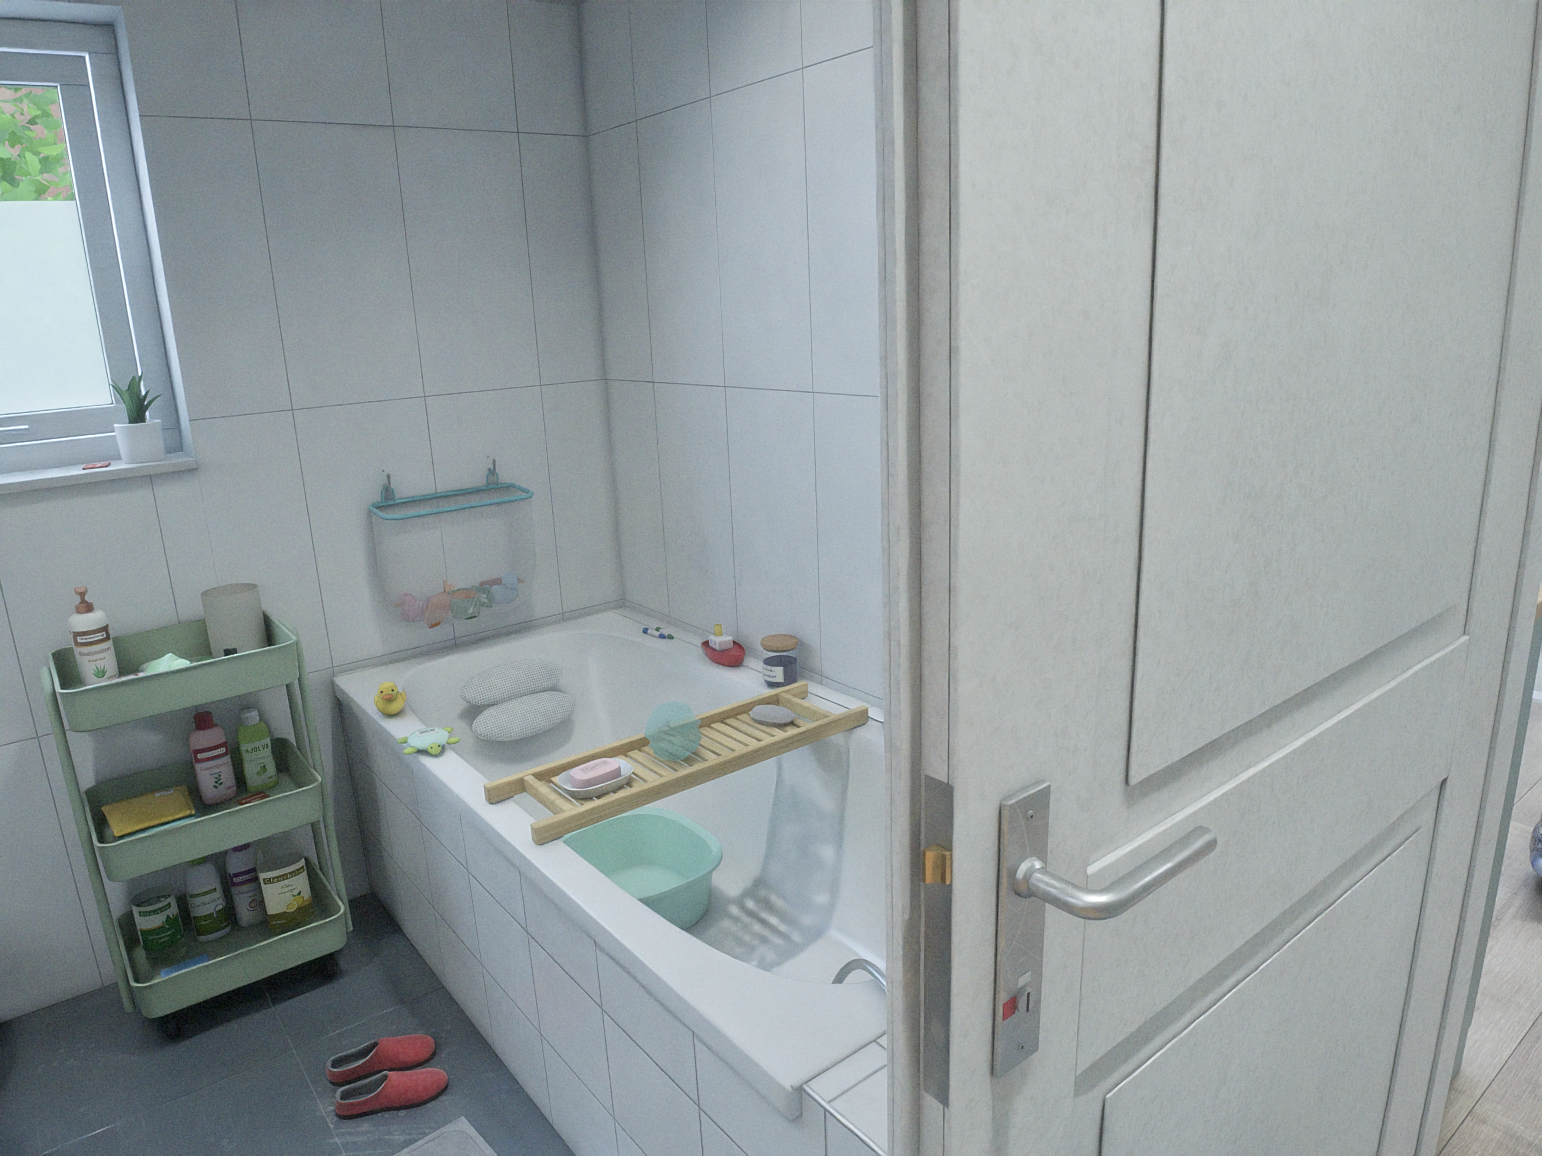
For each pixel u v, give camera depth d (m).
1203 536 0.665
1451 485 0.934
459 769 1.866
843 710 2.061
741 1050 1.137
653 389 2.507
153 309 2.141
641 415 2.575
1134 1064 0.758
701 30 2.092
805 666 2.235
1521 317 0.972
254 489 2.206
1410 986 1.156
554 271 2.540
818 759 2.048
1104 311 0.553
